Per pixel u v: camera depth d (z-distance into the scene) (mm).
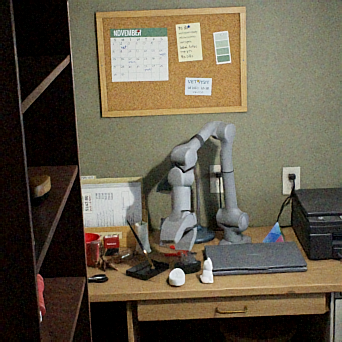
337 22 2919
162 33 2910
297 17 2912
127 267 2748
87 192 2933
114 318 3115
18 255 1210
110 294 2537
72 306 1800
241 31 2907
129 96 2972
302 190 3018
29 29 1808
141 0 2886
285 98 2993
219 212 2907
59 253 1957
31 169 1868
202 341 3260
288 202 3104
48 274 1971
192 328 3244
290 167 3061
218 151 3044
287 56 2950
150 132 3020
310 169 3070
